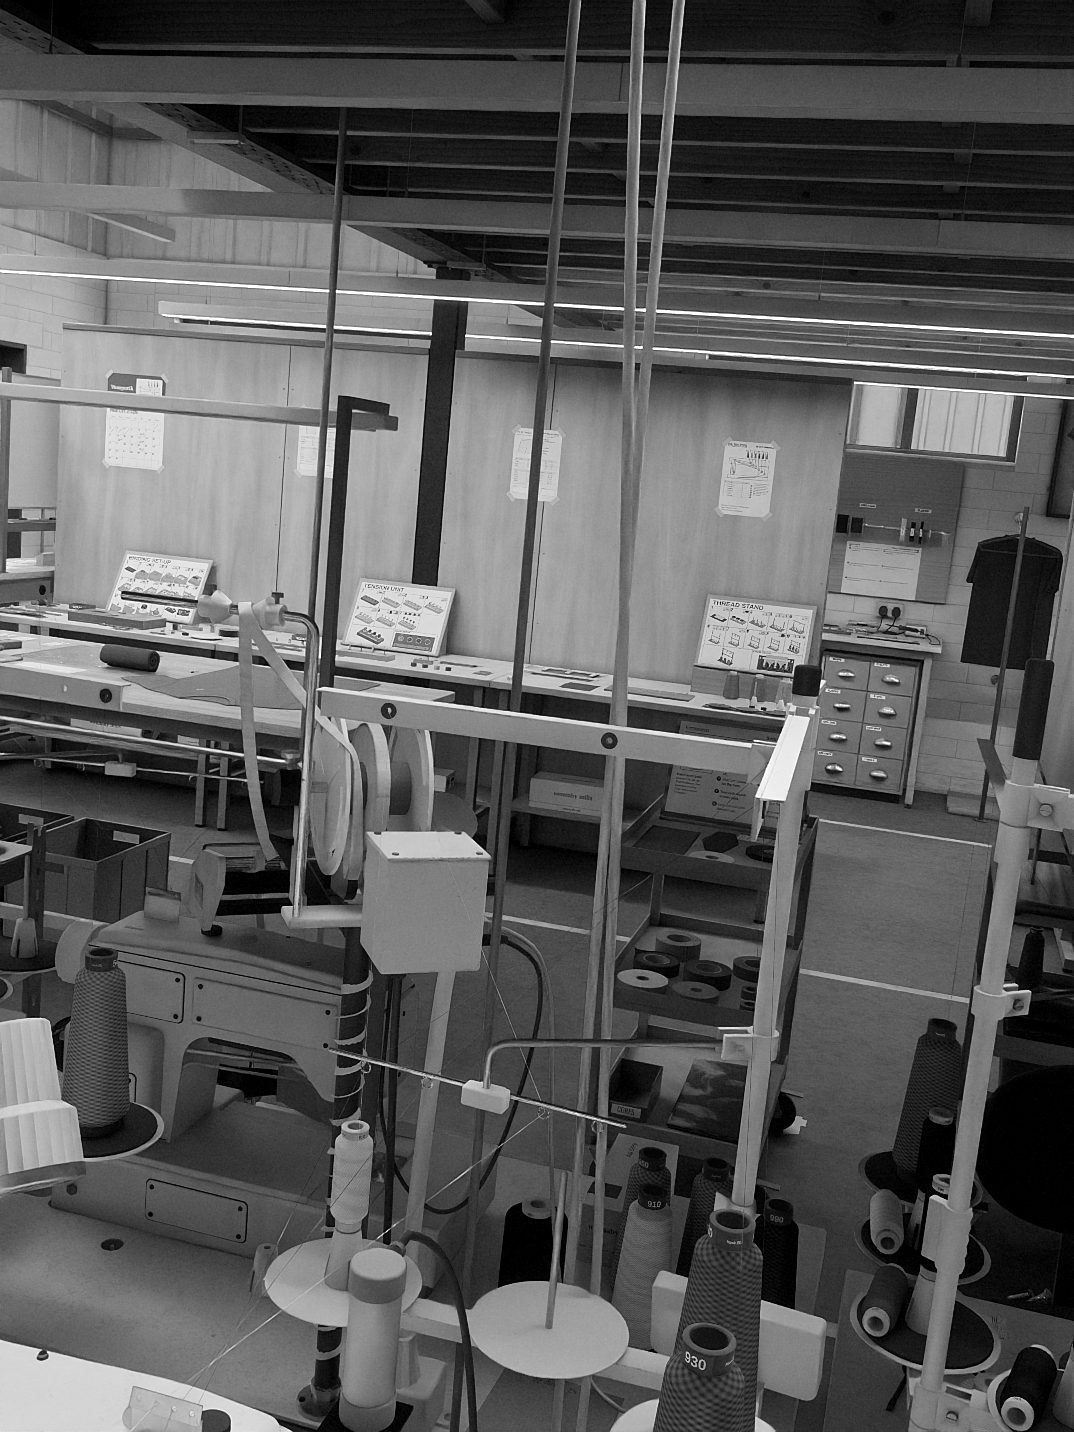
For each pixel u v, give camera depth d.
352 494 6.227
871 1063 4.140
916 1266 1.282
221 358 6.312
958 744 8.146
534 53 3.007
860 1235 1.333
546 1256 1.416
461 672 5.668
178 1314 1.393
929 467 7.964
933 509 7.989
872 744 7.776
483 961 4.694
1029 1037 3.017
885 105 2.258
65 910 4.436
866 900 5.846
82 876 4.406
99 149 9.060
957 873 6.424
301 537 6.322
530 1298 1.129
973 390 7.194
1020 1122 2.034
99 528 6.598
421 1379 1.250
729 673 5.615
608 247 5.588
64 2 3.340
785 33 2.832
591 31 2.936
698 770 3.502
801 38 2.825
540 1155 3.391
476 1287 1.486
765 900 5.375
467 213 3.708
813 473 5.671
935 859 6.645
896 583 8.098
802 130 3.557
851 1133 3.667
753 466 5.731
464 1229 1.532
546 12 2.956
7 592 1.652
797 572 5.741
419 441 6.109
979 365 6.142
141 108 3.667
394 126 3.845
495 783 5.613
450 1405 1.295
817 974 4.873
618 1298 1.389
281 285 5.492
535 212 3.658
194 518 6.455
